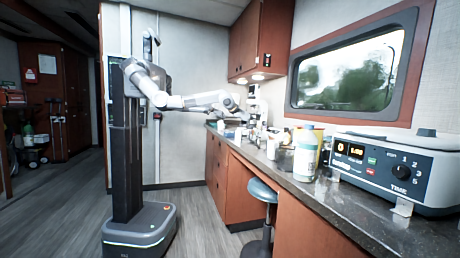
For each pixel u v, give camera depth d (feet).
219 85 7.600
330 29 3.863
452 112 2.163
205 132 7.708
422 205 1.395
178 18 6.691
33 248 4.227
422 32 2.420
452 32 2.172
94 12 6.806
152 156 7.129
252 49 5.141
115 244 3.851
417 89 2.464
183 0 5.653
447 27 2.212
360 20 3.226
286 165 2.494
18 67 8.755
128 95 3.622
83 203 6.137
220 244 4.695
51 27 7.698
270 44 4.940
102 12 5.911
